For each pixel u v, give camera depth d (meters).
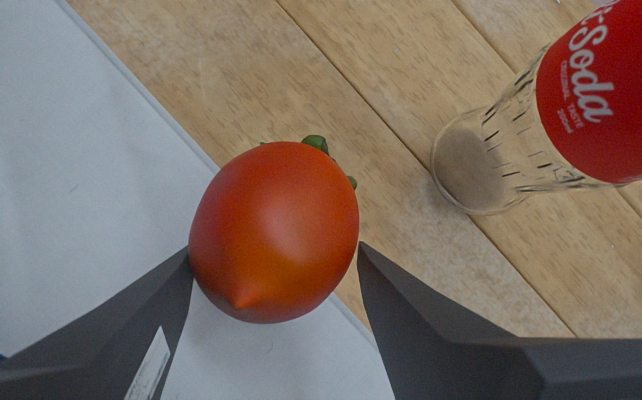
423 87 0.190
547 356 0.054
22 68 0.154
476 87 0.196
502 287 0.184
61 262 0.147
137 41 0.165
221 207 0.100
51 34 0.158
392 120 0.184
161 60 0.166
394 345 0.100
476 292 0.181
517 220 0.190
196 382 0.151
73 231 0.149
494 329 0.080
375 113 0.183
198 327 0.154
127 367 0.079
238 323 0.157
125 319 0.079
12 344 0.140
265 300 0.097
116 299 0.086
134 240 0.153
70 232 0.149
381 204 0.177
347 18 0.187
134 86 0.161
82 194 0.152
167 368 0.100
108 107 0.158
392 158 0.181
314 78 0.179
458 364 0.071
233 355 0.155
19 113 0.151
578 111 0.096
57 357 0.067
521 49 0.205
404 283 0.098
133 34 0.165
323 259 0.103
